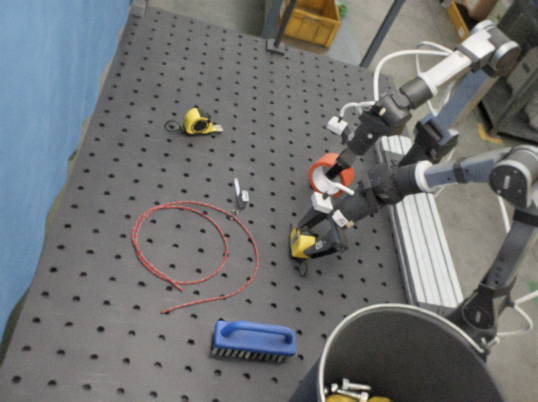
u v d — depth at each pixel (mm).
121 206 1074
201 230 1107
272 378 941
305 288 1089
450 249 2509
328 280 1123
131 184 1120
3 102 551
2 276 743
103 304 922
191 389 874
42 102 702
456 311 1023
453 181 910
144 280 979
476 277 2439
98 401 815
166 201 1121
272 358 952
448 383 824
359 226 1264
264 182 1257
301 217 1220
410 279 1161
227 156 1275
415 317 793
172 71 1427
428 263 1198
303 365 971
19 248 780
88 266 961
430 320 792
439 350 815
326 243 1059
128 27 1495
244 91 1473
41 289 903
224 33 1641
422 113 3263
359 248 1215
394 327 816
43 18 614
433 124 1285
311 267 1131
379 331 824
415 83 1078
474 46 1069
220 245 1090
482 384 772
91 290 932
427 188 952
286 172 1307
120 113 1253
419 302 1103
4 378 793
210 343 939
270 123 1416
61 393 805
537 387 2128
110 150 1165
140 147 1201
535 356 2235
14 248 760
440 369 829
